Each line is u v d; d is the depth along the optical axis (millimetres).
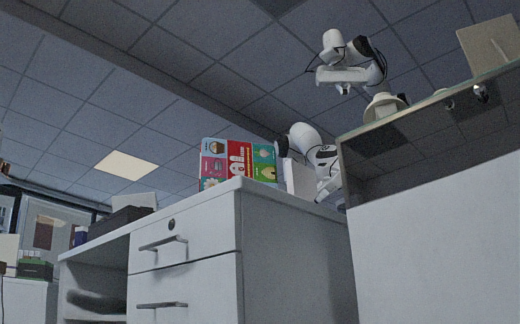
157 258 854
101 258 1347
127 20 2260
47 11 2059
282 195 831
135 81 2643
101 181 4269
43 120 2983
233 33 2469
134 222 1003
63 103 2792
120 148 3559
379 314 782
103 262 1423
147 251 895
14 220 3613
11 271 1389
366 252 859
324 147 1333
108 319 1001
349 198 946
